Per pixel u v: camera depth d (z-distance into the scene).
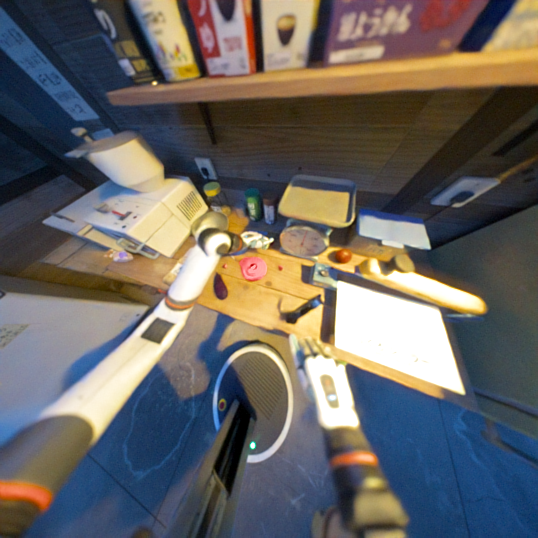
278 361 0.777
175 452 0.793
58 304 0.719
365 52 0.183
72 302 0.766
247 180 0.569
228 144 0.464
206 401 0.897
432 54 0.171
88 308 0.836
